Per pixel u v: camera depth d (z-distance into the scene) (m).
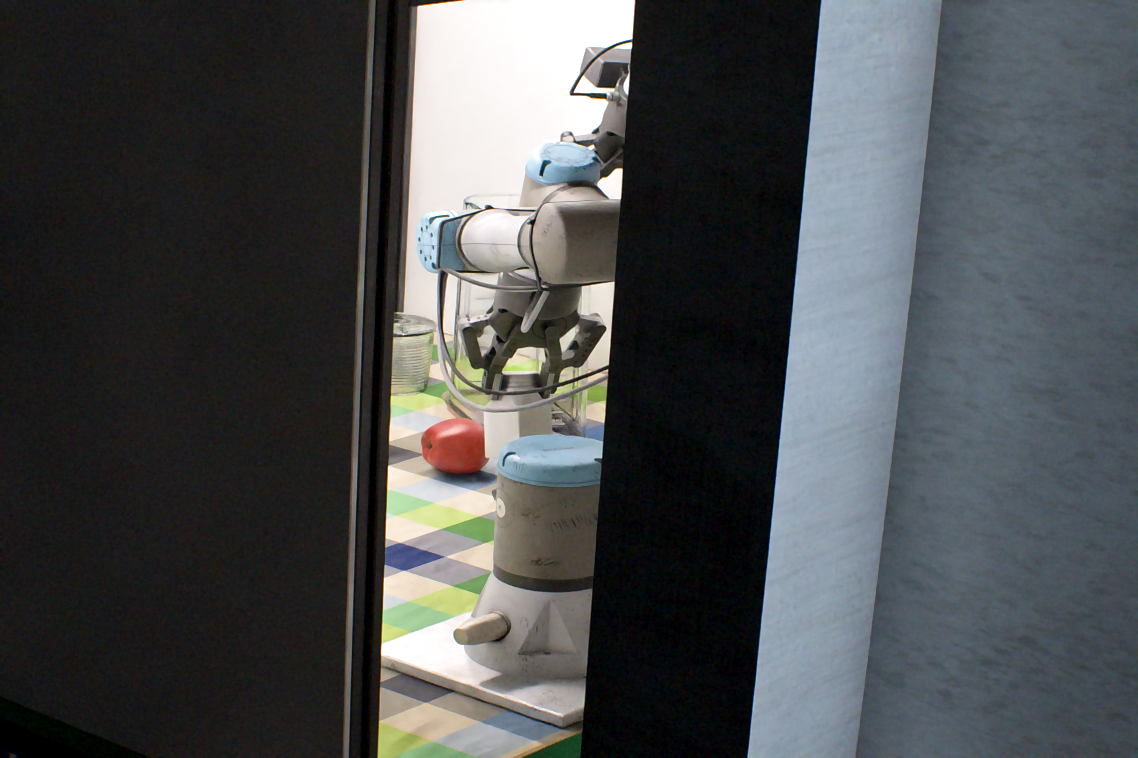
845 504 1.366
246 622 1.927
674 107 1.286
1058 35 1.267
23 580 2.070
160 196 1.864
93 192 1.904
